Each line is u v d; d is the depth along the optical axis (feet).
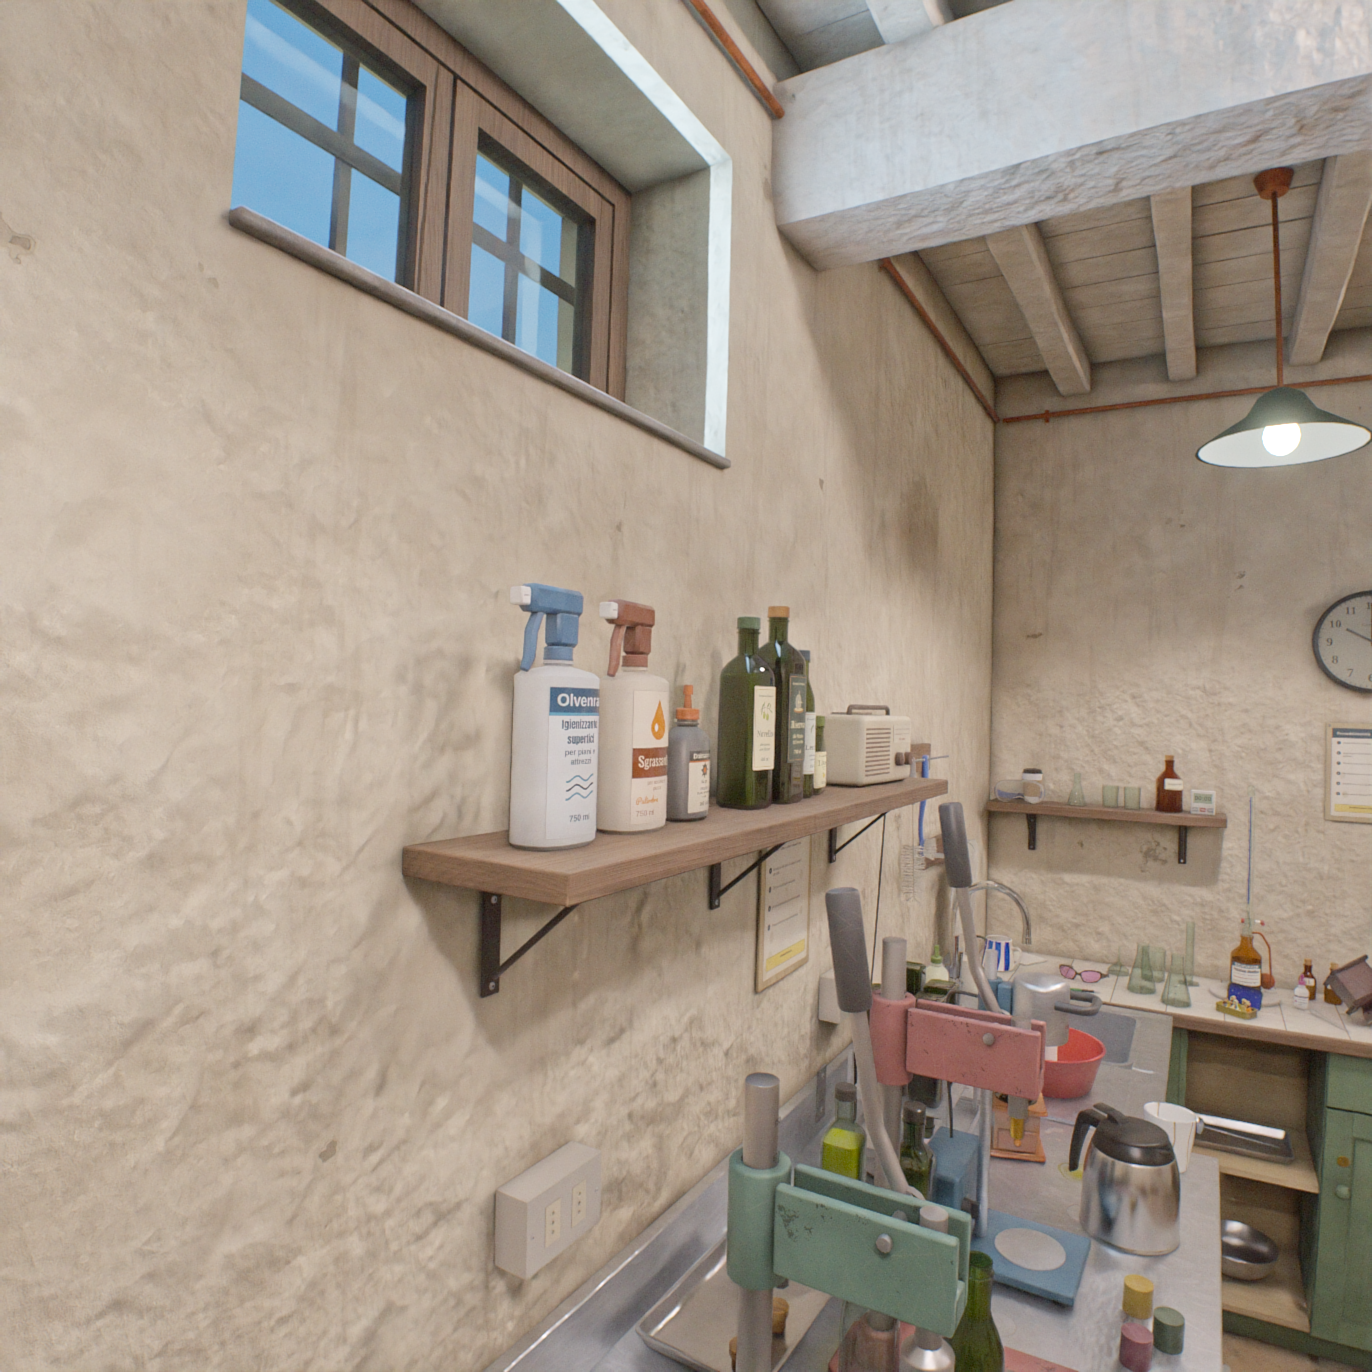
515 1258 2.918
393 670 2.598
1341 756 8.124
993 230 4.835
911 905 7.257
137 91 1.910
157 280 1.971
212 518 2.105
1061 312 7.830
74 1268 1.816
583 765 2.686
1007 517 9.872
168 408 2.004
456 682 2.820
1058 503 9.591
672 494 3.949
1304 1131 8.063
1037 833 9.578
